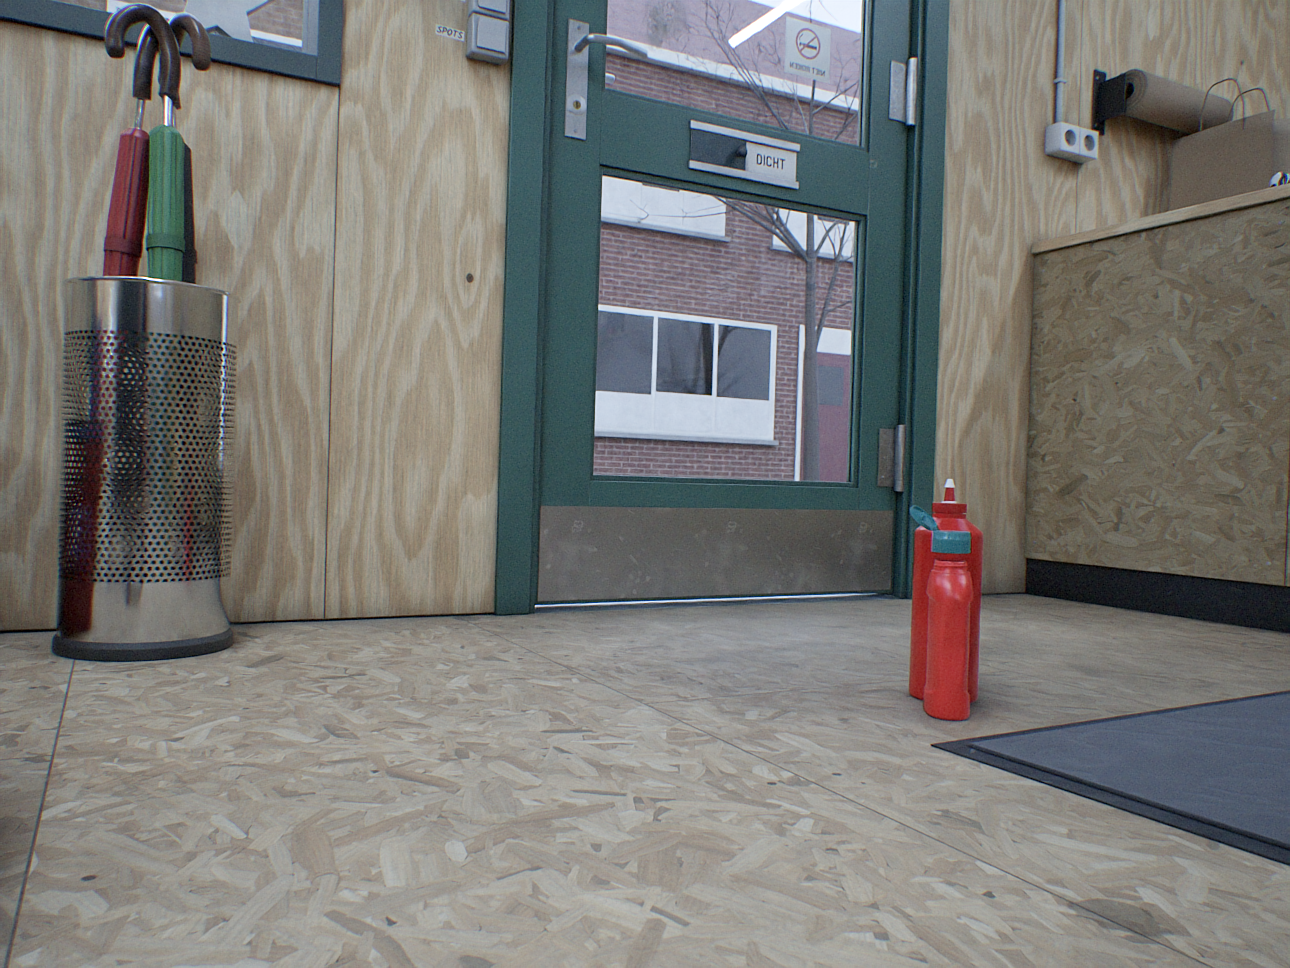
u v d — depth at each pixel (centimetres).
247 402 161.7
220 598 139.1
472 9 174.3
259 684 118.6
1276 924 60.8
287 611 165.3
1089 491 228.6
